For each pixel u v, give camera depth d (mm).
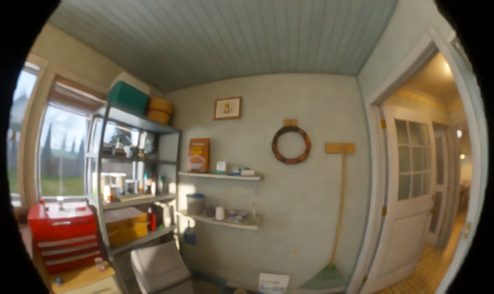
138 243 837
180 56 1049
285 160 1205
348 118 1116
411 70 378
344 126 1121
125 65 964
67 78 382
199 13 623
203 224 1349
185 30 758
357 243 949
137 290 661
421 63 268
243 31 821
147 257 602
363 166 1037
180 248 1363
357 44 713
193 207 1171
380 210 834
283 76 1316
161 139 1615
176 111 1602
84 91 614
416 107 856
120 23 466
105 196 691
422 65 274
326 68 1134
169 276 603
